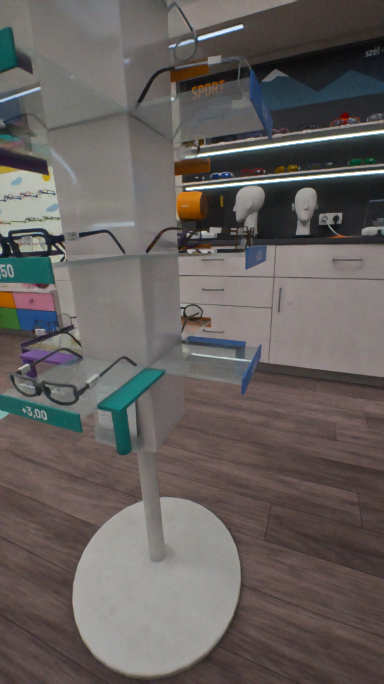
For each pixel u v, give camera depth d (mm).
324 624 700
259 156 2018
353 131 1708
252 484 1126
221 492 1094
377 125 1615
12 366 2298
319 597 756
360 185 1857
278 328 1883
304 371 1971
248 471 1190
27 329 2925
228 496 1076
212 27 1583
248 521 976
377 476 1138
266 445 1337
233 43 1724
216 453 1297
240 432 1433
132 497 1084
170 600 734
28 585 802
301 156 1926
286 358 1927
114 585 772
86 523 985
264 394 1774
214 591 757
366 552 861
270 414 1571
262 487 1110
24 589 792
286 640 674
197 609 718
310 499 1050
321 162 1895
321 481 1127
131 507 1018
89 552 868
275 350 1938
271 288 1817
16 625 713
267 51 1808
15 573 833
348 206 1919
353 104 1736
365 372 1767
